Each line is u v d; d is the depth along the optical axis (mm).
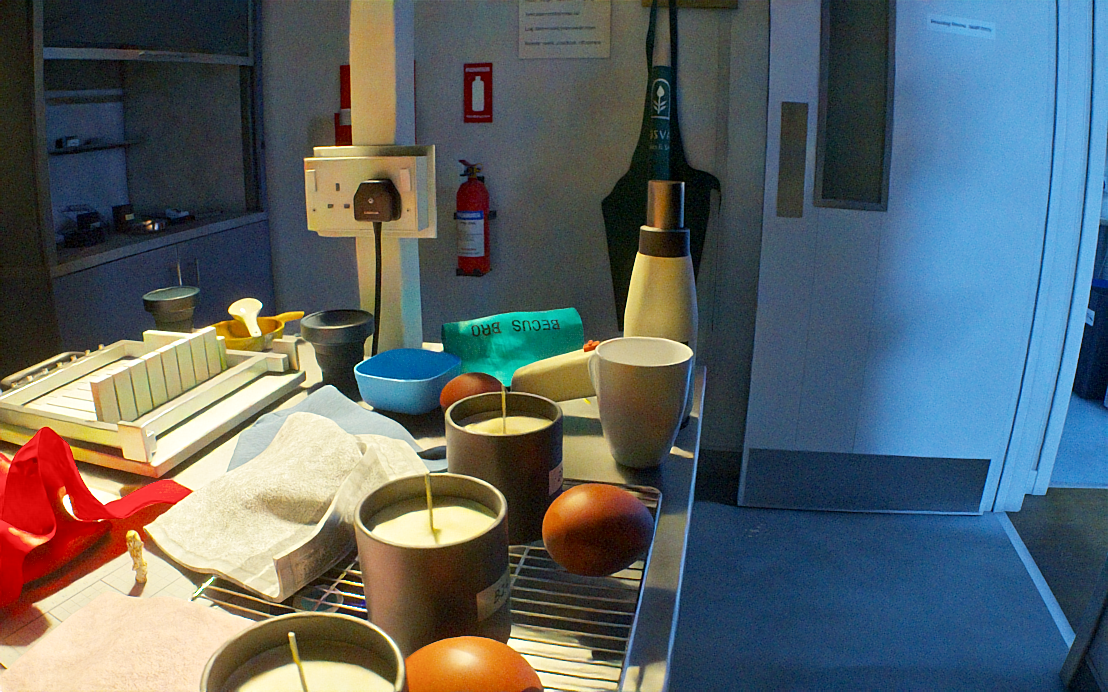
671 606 452
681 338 689
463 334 845
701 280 2388
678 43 2179
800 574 1971
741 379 2457
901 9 1813
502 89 2337
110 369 795
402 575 341
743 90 2181
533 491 480
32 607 395
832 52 2085
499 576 367
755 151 2230
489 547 354
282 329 939
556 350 884
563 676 390
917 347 2091
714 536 2184
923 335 2077
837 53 2082
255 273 2591
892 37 1840
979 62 1810
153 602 389
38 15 1444
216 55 2230
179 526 500
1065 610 1669
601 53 2234
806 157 1992
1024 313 1994
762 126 2202
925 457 2184
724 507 2355
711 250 2352
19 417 625
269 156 2579
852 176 2185
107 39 1742
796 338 2152
